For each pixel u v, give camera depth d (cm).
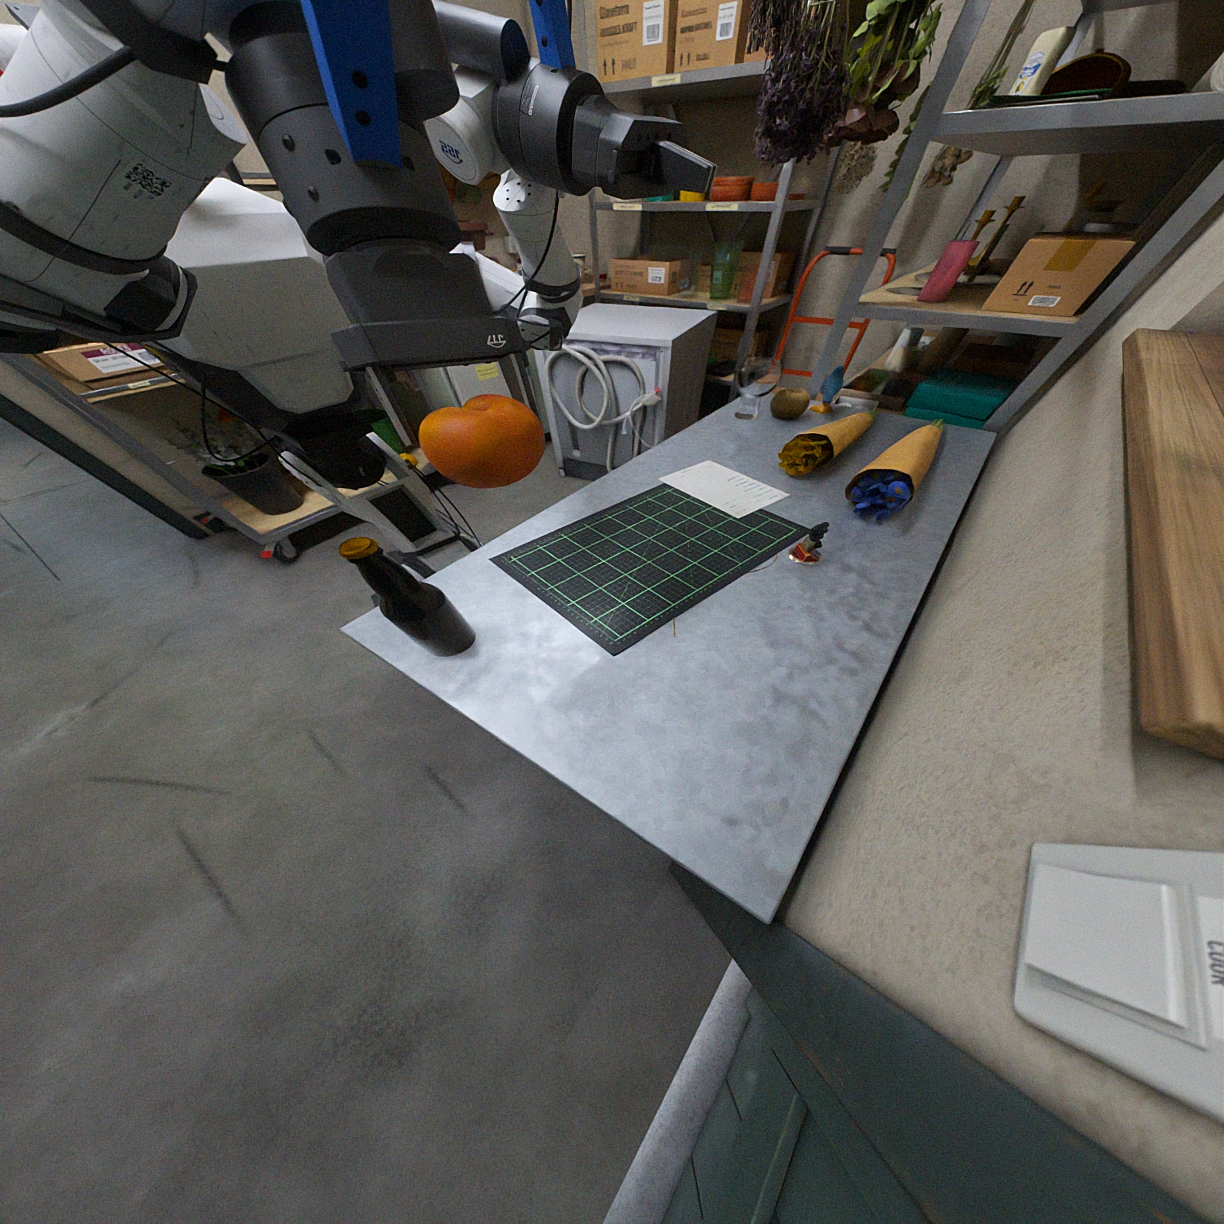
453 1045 77.7
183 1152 69.4
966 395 101.7
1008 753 24.5
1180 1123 10.3
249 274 45.2
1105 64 88.4
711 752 41.5
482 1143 69.7
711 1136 66.5
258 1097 73.5
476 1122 71.2
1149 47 113.8
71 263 25.0
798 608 55.5
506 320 26.9
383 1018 80.4
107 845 102.5
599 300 213.2
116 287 27.6
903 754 35.9
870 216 167.0
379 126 18.3
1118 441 39.9
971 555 56.9
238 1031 79.4
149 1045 78.2
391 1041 78.2
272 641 148.6
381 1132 70.6
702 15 127.2
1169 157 124.5
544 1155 68.7
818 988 23.2
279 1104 72.9
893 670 53.4
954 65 62.6
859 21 134.1
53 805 109.4
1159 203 129.3
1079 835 17.5
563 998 82.0
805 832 36.3
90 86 17.7
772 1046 64.9
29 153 20.5
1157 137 77.4
